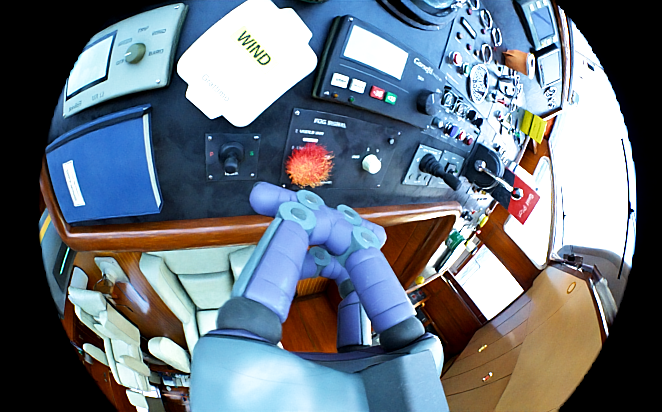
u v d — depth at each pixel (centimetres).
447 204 54.5
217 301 82.9
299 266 7.8
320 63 17.9
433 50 21.7
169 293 55.0
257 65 14.4
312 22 14.4
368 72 18.9
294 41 14.2
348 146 27.8
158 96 11.5
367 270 9.7
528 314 87.1
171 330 179.0
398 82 21.2
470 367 100.2
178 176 18.5
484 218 94.7
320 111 22.8
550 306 58.1
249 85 15.5
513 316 113.6
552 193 105.9
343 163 29.4
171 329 177.4
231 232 25.0
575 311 26.7
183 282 65.7
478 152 45.6
